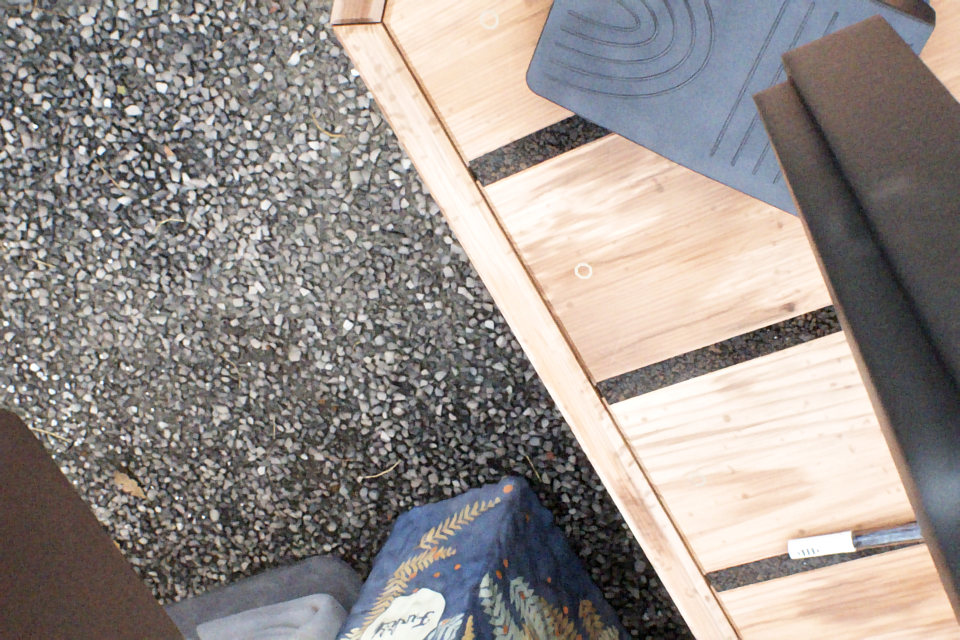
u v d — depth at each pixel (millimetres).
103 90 1401
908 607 490
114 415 1651
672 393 465
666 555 505
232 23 1322
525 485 1522
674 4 362
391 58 422
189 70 1358
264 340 1527
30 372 1648
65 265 1533
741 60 363
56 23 1368
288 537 1692
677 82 372
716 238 428
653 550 506
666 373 462
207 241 1466
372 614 1440
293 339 1514
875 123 52
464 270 1402
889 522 472
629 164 422
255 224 1439
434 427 1537
